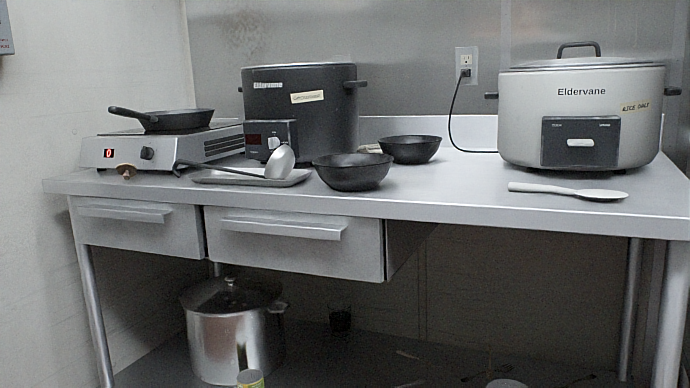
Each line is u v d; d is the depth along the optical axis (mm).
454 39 1554
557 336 1629
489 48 1517
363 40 1675
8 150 1382
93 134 1631
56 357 1547
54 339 1538
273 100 1322
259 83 1331
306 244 1100
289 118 1323
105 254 1698
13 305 1416
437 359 1657
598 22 1383
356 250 1051
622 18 1357
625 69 1012
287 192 1089
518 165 1262
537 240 1588
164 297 1961
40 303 1491
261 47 1840
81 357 1629
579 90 1033
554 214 860
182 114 1491
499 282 1670
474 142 1586
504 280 1661
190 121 1519
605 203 880
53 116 1500
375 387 1525
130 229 1320
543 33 1447
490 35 1508
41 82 1459
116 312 1752
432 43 1584
